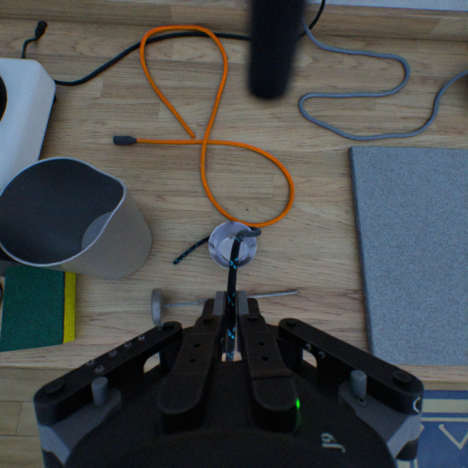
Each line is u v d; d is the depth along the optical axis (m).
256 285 0.359
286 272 0.364
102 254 0.252
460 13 0.441
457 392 1.146
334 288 0.360
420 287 0.350
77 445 0.068
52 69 0.441
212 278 0.360
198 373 0.080
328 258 0.370
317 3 0.439
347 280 0.363
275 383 0.075
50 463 0.082
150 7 0.439
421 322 0.339
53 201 0.293
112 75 0.441
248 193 0.393
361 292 0.360
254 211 0.386
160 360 0.121
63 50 0.452
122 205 0.240
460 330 0.337
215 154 0.408
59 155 0.401
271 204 0.389
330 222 0.384
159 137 0.413
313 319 0.349
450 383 1.159
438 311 0.343
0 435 1.071
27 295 0.317
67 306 0.328
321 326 0.347
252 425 0.070
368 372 0.089
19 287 0.319
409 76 0.449
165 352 0.119
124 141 0.398
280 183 0.398
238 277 0.361
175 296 0.352
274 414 0.066
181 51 0.457
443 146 0.421
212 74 0.446
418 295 0.347
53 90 0.405
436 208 0.380
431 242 0.366
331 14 0.440
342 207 0.390
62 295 0.321
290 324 0.121
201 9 0.439
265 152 0.404
